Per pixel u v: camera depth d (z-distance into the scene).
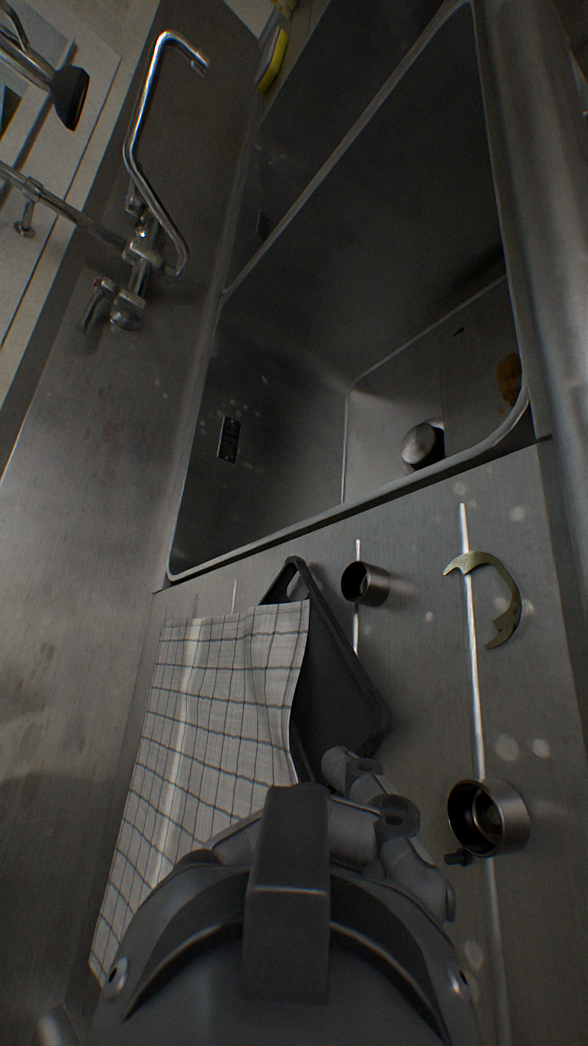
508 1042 0.185
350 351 0.925
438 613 0.271
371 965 0.086
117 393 0.723
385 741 0.272
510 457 0.265
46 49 0.946
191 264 0.898
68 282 0.737
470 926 0.207
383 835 0.135
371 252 0.728
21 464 0.608
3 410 0.637
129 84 1.006
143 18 1.095
